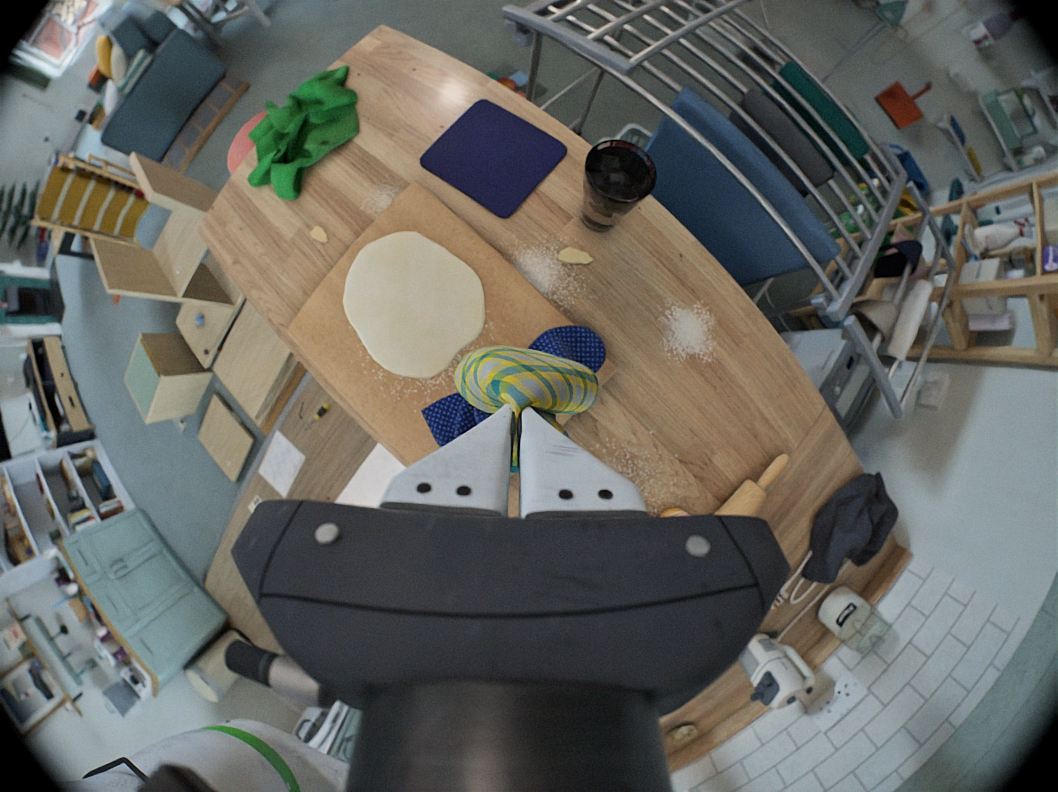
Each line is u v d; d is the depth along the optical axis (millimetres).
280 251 495
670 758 619
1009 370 417
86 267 1295
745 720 573
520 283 492
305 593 54
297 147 469
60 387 1159
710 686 599
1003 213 487
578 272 506
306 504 77
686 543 74
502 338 499
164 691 880
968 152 584
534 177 486
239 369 1292
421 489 93
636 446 533
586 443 532
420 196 476
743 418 531
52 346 1165
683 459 537
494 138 478
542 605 59
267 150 464
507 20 424
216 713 1068
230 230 486
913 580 471
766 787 364
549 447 124
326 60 1239
